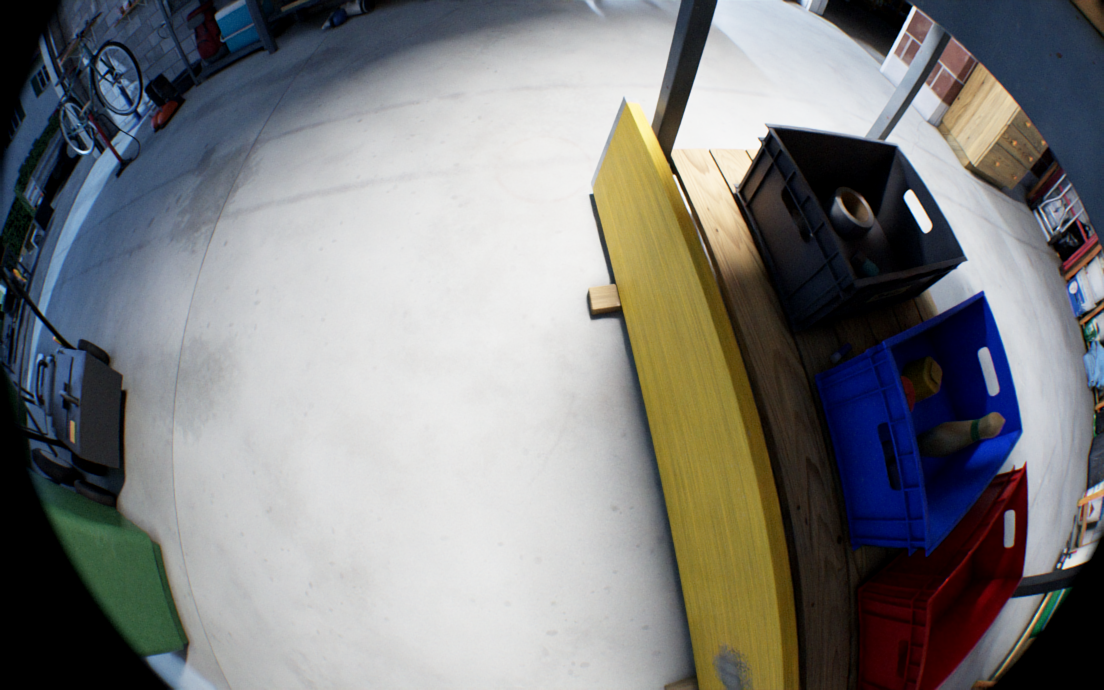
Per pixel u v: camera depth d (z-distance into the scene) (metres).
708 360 0.424
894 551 0.312
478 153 0.914
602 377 0.647
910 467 0.265
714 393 0.409
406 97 1.049
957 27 0.095
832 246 0.410
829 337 0.511
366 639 0.339
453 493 0.524
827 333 0.514
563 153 0.927
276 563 0.379
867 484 0.332
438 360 0.642
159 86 0.956
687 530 0.439
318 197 0.824
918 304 0.552
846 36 1.952
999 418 0.238
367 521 0.474
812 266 0.455
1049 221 1.206
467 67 1.146
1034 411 0.535
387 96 1.056
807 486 0.392
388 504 0.498
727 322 0.420
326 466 0.512
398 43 1.276
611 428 0.601
